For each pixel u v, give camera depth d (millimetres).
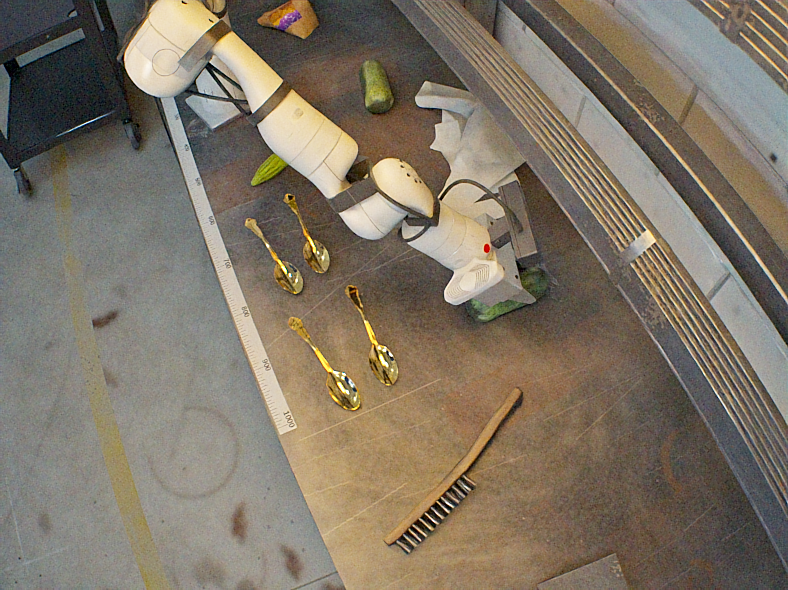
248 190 1082
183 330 1919
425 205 732
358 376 912
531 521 805
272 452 1731
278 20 1289
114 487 1656
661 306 493
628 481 831
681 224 919
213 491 1667
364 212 725
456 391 901
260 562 1571
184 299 1975
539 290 941
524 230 793
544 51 1080
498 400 895
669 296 489
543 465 845
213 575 1546
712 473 831
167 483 1672
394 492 827
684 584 749
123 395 1803
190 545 1585
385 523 805
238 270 999
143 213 2151
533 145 592
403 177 707
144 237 2098
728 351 453
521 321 959
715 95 733
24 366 1839
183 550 1576
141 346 1888
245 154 1126
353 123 1165
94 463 1689
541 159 589
